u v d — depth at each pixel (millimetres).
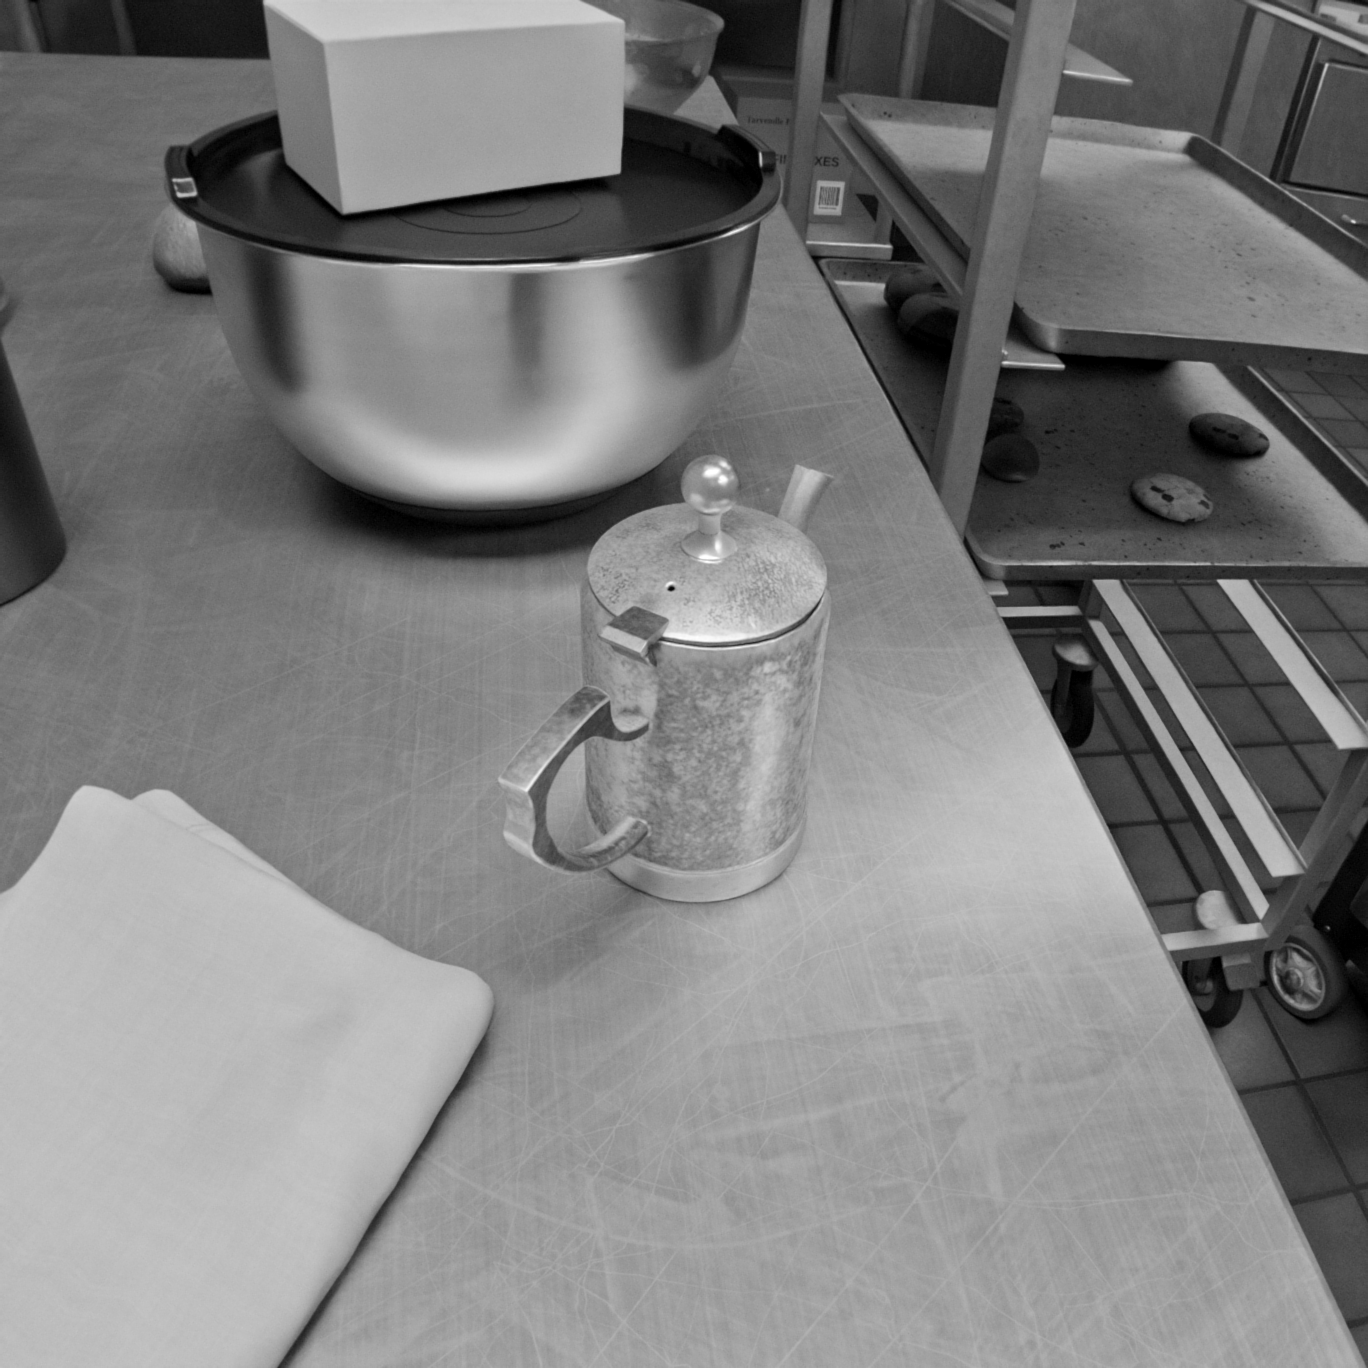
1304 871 1290
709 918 361
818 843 391
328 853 358
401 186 445
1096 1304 286
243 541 472
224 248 392
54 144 829
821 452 587
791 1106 317
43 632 414
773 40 3047
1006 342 808
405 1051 284
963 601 506
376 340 393
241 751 384
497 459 438
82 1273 234
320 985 294
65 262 665
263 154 476
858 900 375
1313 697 1208
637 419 456
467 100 439
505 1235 278
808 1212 295
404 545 483
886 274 1375
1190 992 1500
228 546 468
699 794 334
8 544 412
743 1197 296
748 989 344
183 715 392
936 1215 299
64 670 400
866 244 2794
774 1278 281
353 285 379
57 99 919
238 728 392
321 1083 272
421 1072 284
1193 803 1531
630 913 358
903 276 1293
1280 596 2304
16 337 585
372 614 447
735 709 316
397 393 408
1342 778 1219
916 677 463
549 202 477
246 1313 236
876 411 630
